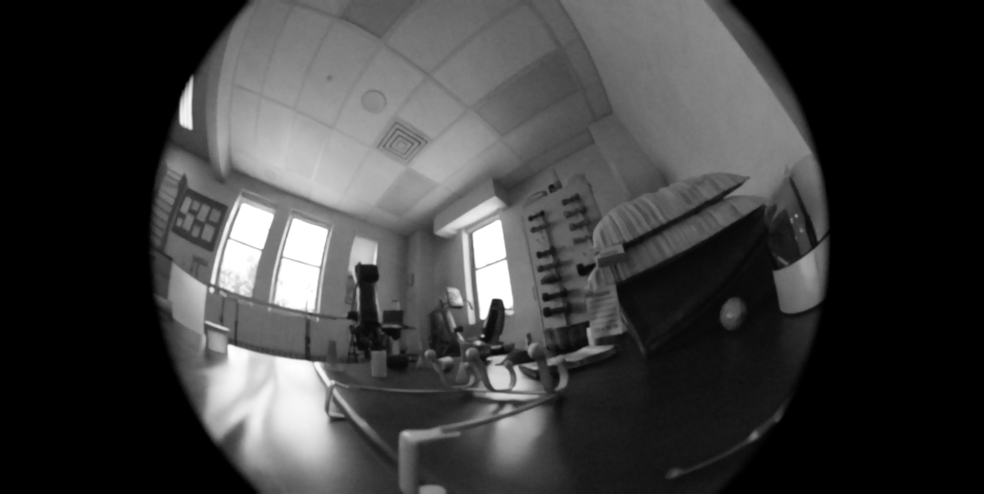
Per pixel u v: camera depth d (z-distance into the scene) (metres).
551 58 1.482
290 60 0.810
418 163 2.644
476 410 0.231
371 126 1.951
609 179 2.308
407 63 1.396
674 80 0.549
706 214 0.250
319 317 2.203
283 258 2.284
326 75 1.192
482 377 0.265
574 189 1.506
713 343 0.165
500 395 0.294
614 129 2.008
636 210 0.359
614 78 1.298
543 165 2.962
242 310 1.338
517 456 0.107
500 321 2.270
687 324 0.242
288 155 1.835
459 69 1.563
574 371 0.364
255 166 1.670
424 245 4.185
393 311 2.658
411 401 0.269
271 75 0.800
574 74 1.633
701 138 0.613
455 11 0.999
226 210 1.335
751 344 0.079
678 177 1.155
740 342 0.104
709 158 0.620
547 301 1.365
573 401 0.206
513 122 2.232
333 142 1.971
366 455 0.090
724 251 0.229
